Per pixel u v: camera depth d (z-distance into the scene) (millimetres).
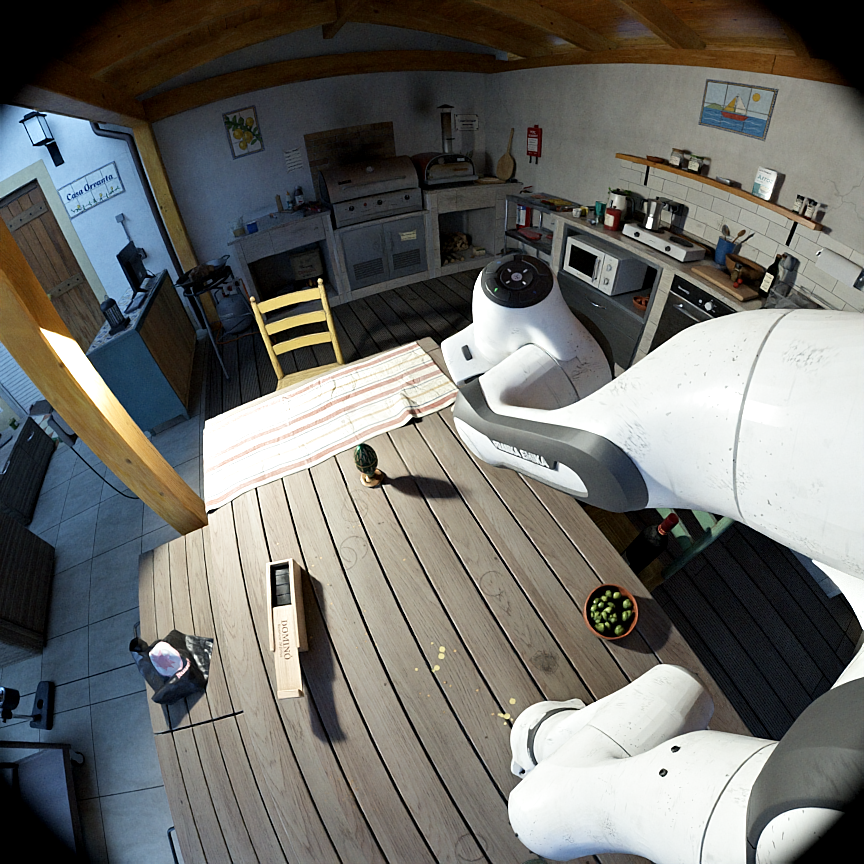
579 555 749
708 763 130
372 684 594
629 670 569
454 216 3543
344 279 2997
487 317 334
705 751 142
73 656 1111
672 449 146
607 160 2054
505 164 2935
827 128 737
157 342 1950
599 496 192
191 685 761
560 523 805
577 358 319
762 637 1089
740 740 134
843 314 78
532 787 233
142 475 1029
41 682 948
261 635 656
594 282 2086
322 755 497
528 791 231
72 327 2388
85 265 2093
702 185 1530
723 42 1020
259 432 1055
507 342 360
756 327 110
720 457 122
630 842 137
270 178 2543
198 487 1845
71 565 1464
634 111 1615
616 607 647
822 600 1107
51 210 1635
